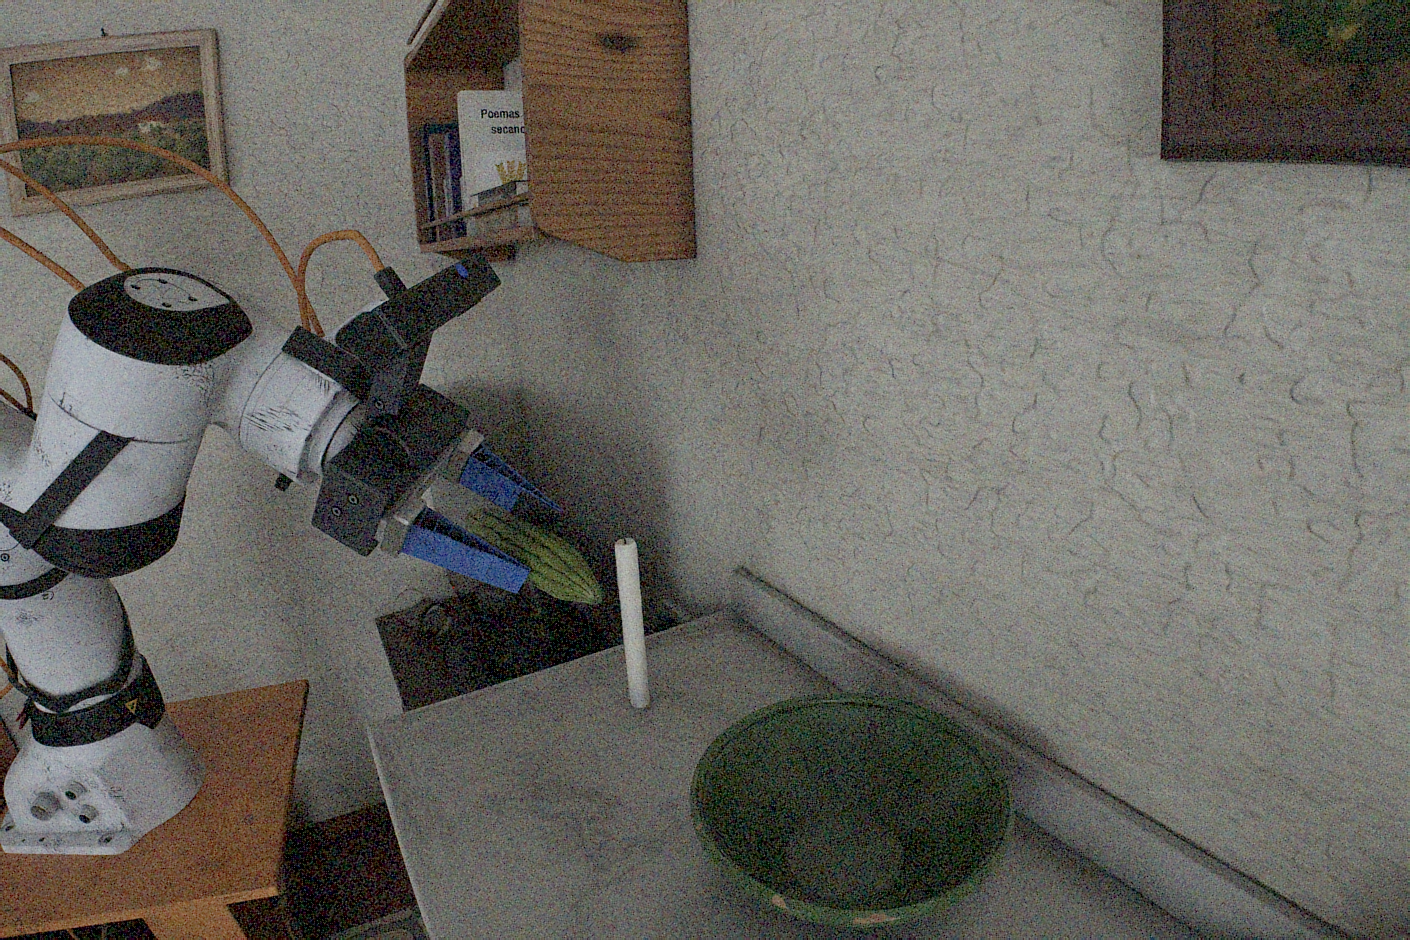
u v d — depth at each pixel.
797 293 0.695
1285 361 0.333
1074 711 0.510
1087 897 0.460
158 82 0.985
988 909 0.463
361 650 1.518
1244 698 0.387
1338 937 0.329
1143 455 0.425
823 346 0.681
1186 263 0.370
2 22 0.810
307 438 0.398
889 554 0.665
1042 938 0.432
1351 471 0.312
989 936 0.441
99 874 0.480
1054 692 0.525
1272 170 0.311
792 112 0.633
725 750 0.551
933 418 0.582
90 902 0.451
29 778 0.489
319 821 1.562
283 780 0.622
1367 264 0.282
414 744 0.667
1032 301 0.473
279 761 0.648
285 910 1.151
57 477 0.298
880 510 0.663
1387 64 0.242
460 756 0.652
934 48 0.480
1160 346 0.398
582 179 0.730
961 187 0.499
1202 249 0.359
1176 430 0.401
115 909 0.450
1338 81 0.264
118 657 0.527
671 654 0.822
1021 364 0.494
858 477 0.680
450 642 1.375
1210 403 0.378
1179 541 0.414
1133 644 0.456
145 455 0.321
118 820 0.521
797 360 0.720
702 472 0.939
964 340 0.535
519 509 0.485
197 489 1.238
